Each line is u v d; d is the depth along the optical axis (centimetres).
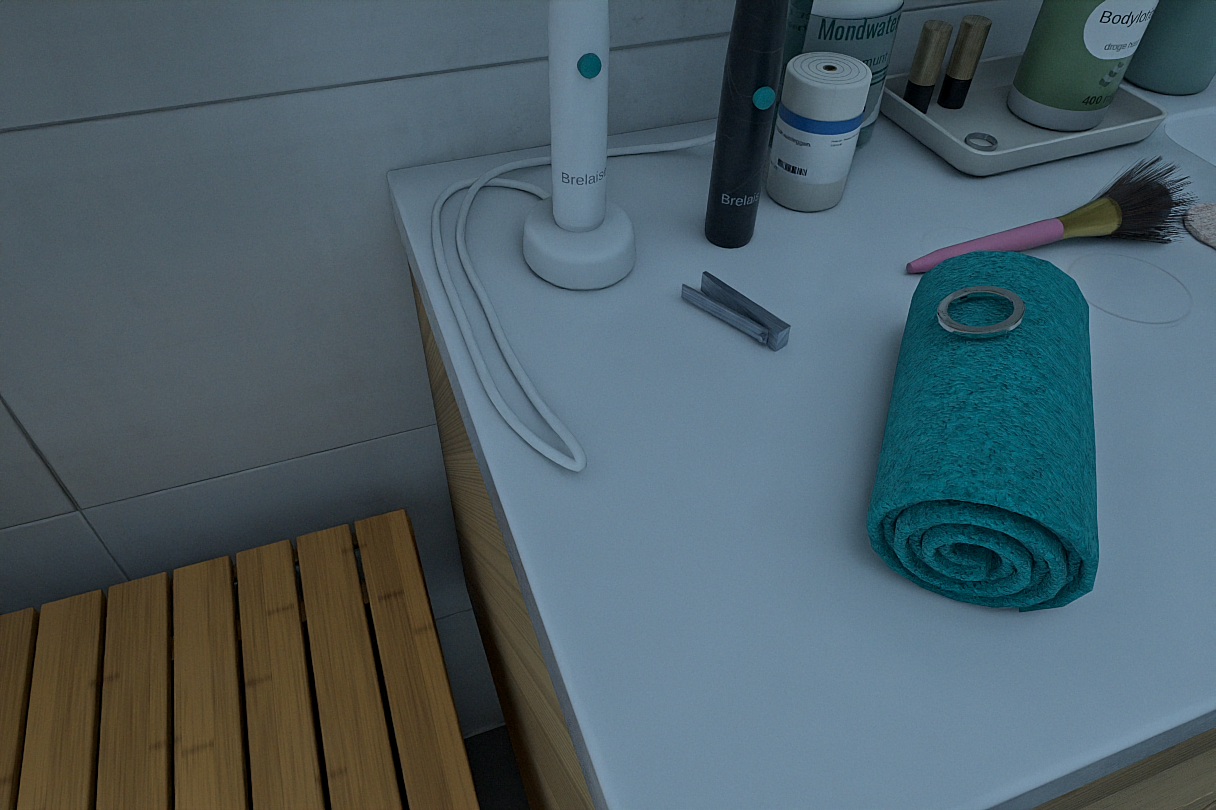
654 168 54.9
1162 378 41.6
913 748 28.3
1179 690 29.9
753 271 47.2
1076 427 31.9
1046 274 37.7
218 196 51.7
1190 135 63.6
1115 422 39.3
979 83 63.5
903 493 30.1
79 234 50.3
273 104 49.1
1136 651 31.0
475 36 50.6
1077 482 30.0
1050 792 29.4
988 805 27.2
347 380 65.0
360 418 68.1
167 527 68.9
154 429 61.8
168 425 62.0
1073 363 34.5
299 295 58.4
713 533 34.4
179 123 48.0
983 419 31.2
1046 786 28.3
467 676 103.0
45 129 45.8
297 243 55.6
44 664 59.1
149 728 56.0
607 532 34.3
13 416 57.2
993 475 29.2
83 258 51.3
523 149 56.4
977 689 29.8
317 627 61.6
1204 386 41.2
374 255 58.3
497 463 36.8
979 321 35.5
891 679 30.0
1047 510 28.4
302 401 64.8
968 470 29.5
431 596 88.8
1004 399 31.8
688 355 42.0
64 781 53.5
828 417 39.2
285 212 53.9
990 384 32.5
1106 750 28.5
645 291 45.7
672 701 29.3
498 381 40.4
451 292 44.5
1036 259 38.4
